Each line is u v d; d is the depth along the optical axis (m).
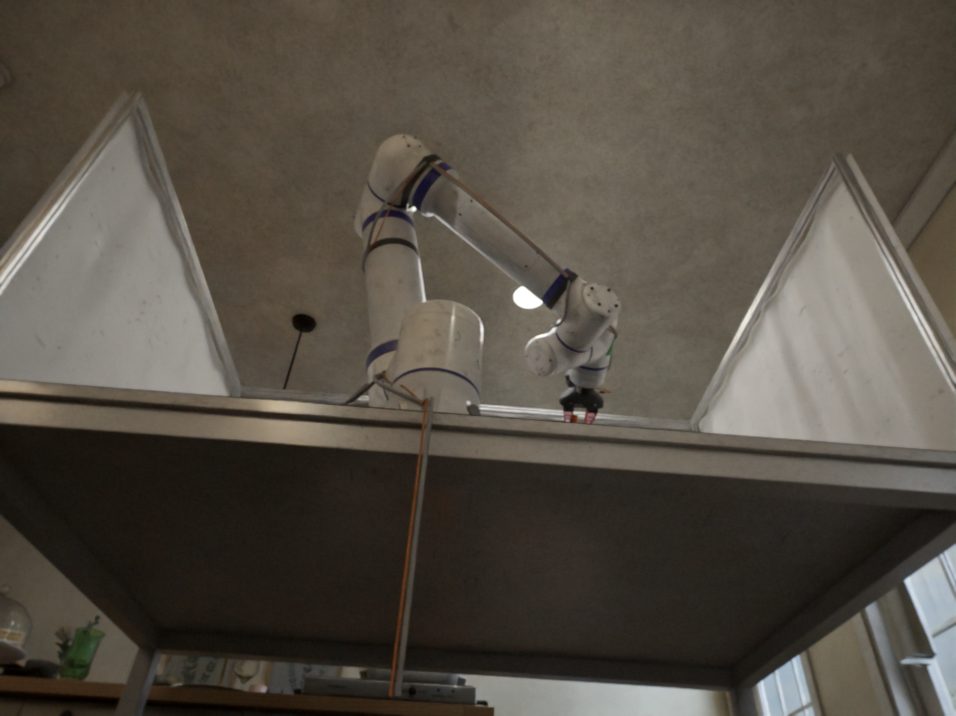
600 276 3.050
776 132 2.469
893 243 1.371
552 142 2.541
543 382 3.661
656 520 1.182
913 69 2.270
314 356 3.577
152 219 1.693
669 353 3.433
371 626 1.679
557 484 1.102
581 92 2.384
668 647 1.702
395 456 0.968
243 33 2.277
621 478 0.988
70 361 1.393
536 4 2.163
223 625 1.724
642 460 0.981
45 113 2.542
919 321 1.221
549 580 1.407
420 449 0.911
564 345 1.549
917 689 2.649
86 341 1.452
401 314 1.398
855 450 1.007
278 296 3.241
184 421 0.970
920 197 2.626
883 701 2.679
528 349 1.598
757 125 2.451
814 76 2.303
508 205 2.772
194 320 1.993
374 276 1.480
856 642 2.915
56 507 1.247
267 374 3.715
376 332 1.397
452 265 3.038
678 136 2.498
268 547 1.342
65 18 2.265
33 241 1.196
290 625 1.701
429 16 2.207
